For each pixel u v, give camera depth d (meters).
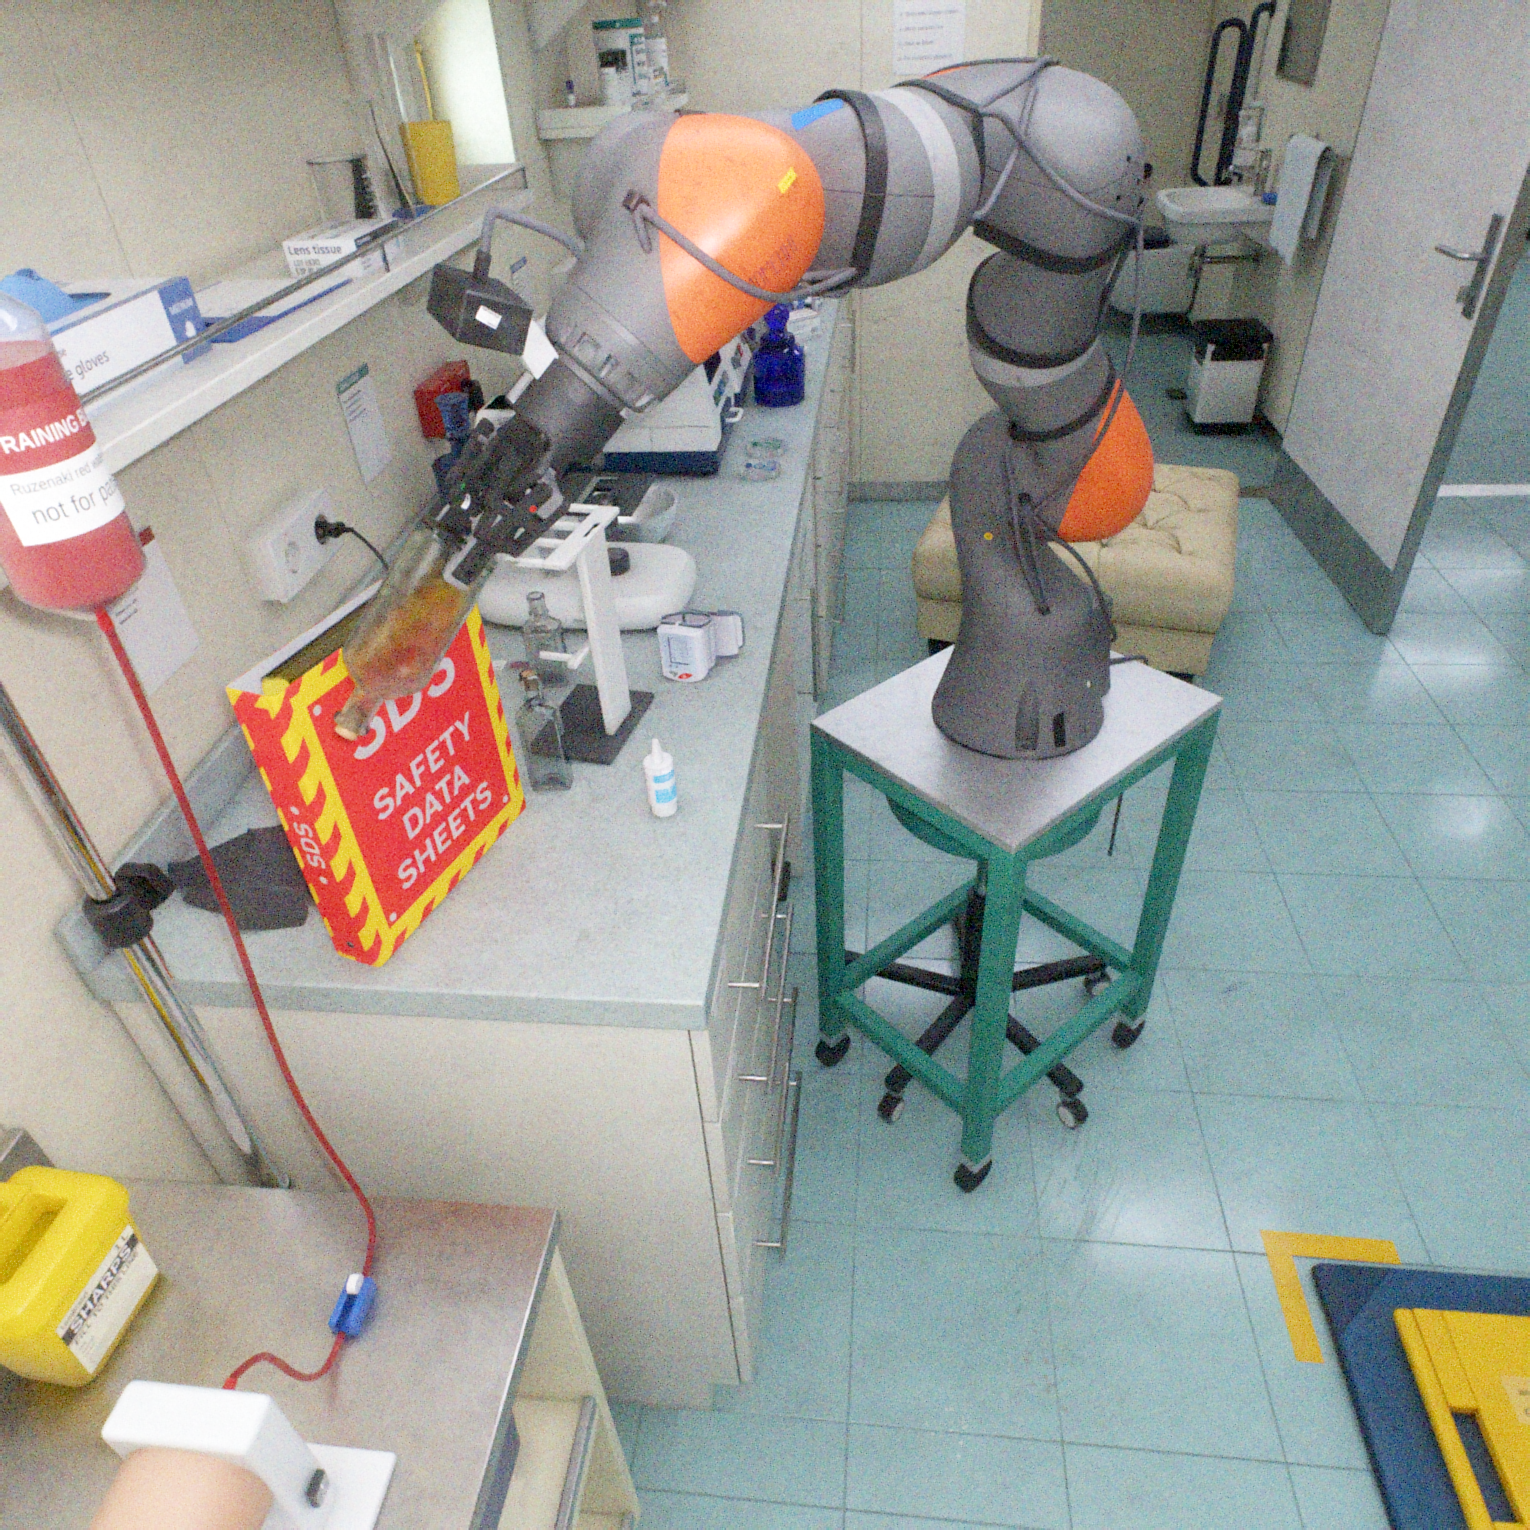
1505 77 2.464
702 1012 0.970
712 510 1.846
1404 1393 1.462
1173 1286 1.625
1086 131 0.876
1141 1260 1.660
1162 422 4.566
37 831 0.982
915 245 0.818
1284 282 4.182
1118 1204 1.735
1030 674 1.391
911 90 0.815
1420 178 2.836
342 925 0.995
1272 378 4.292
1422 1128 1.816
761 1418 1.507
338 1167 1.218
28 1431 0.813
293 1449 0.696
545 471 0.740
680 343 0.722
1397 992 2.051
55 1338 0.790
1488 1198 1.710
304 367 1.411
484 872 1.121
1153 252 5.255
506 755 1.144
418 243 1.313
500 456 0.772
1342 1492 1.398
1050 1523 1.388
